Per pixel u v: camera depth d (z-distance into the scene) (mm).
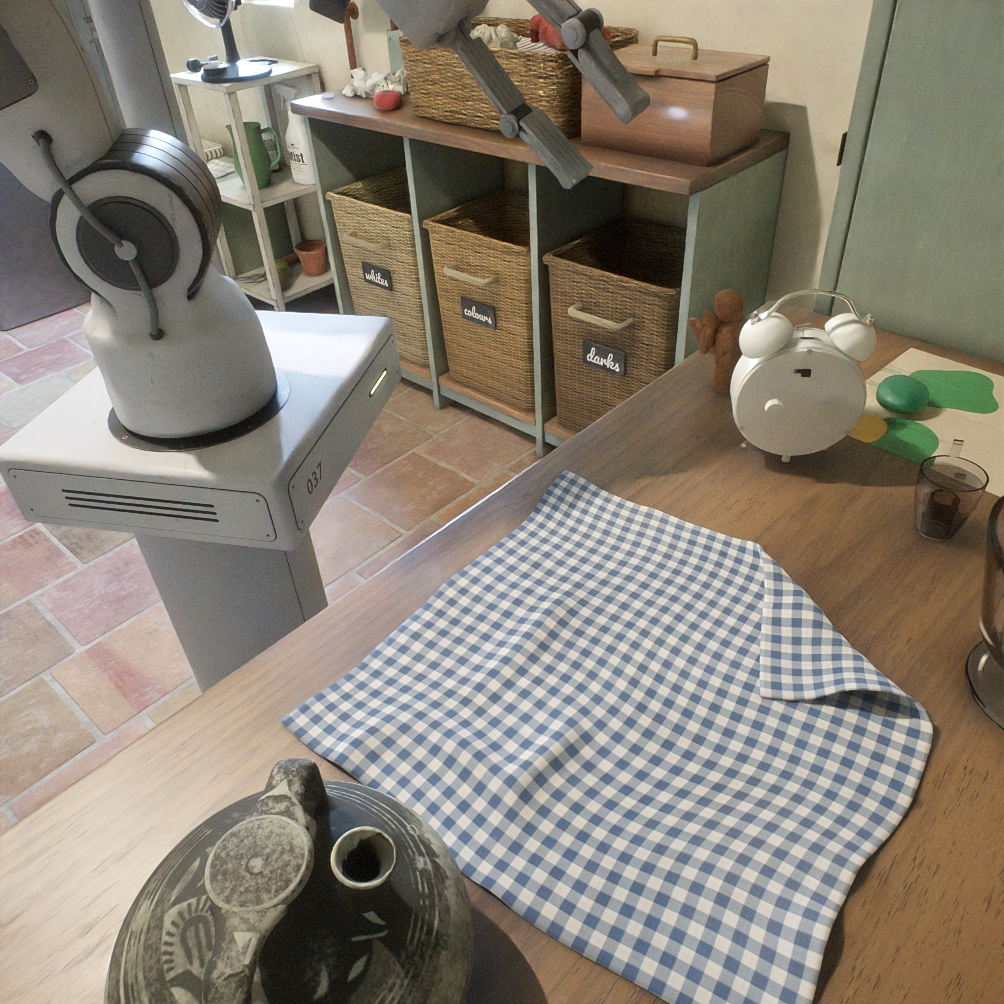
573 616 510
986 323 722
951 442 634
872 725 437
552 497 605
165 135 676
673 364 1784
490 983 348
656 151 1584
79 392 807
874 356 745
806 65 1602
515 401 2200
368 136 2352
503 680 471
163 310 663
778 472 617
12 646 1770
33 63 560
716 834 394
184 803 423
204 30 2893
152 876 325
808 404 586
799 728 438
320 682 481
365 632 511
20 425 2498
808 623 485
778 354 568
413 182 2031
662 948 354
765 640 485
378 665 487
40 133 578
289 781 307
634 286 1721
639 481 617
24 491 745
